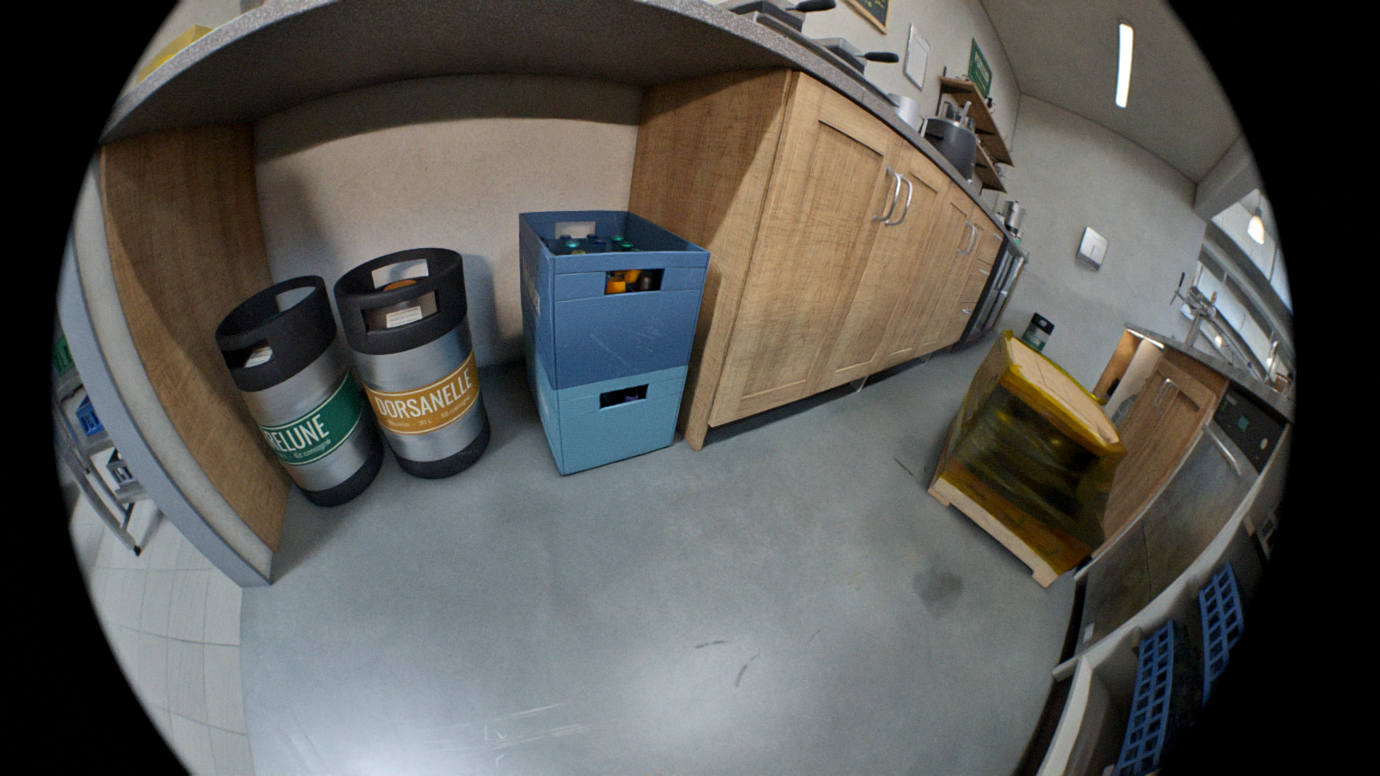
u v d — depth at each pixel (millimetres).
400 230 708
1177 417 313
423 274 812
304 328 403
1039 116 1615
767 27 445
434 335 549
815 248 686
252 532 338
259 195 390
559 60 528
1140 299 1231
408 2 163
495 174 767
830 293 805
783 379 917
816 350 922
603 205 977
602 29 357
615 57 511
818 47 487
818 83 438
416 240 750
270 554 376
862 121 526
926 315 1263
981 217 1080
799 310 780
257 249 434
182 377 193
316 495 507
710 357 792
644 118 831
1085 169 1405
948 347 1914
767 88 470
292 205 476
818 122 498
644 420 813
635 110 834
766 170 533
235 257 345
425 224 740
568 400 669
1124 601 246
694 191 719
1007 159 1764
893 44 972
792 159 517
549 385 661
